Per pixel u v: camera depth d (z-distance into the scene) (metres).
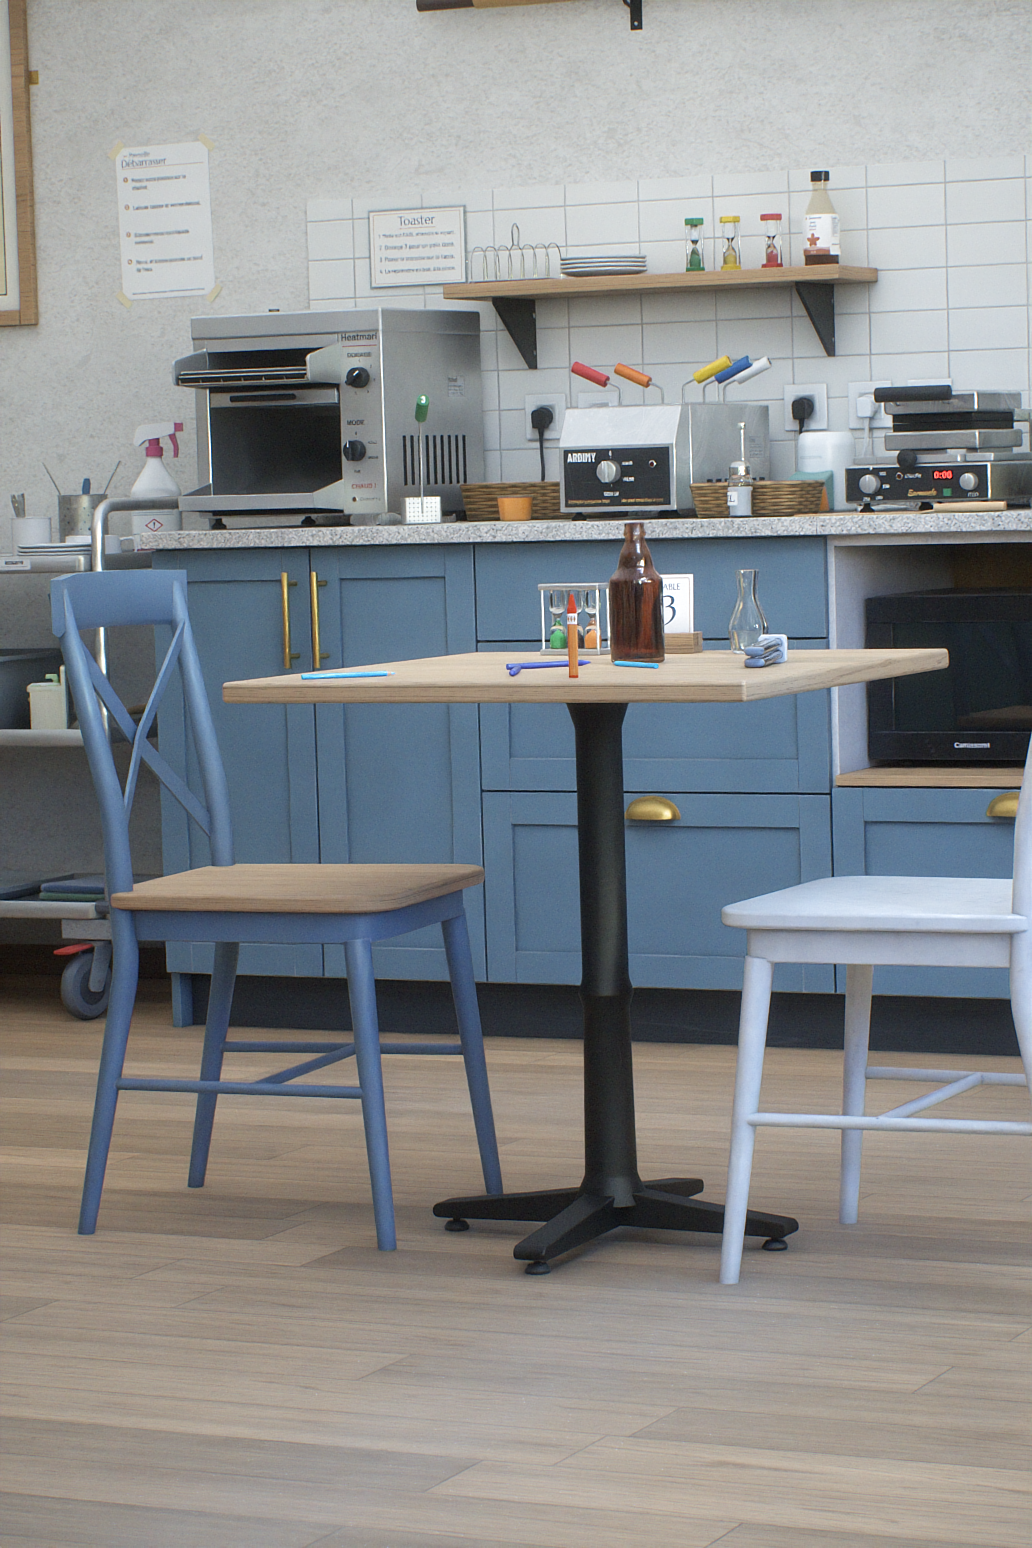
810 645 6.636
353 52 7.628
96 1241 5.226
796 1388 4.277
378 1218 5.107
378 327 7.114
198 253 7.809
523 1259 4.921
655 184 7.371
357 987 5.108
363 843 7.043
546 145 7.468
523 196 7.489
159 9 7.805
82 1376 4.437
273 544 7.024
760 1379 4.324
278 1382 4.379
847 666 4.916
